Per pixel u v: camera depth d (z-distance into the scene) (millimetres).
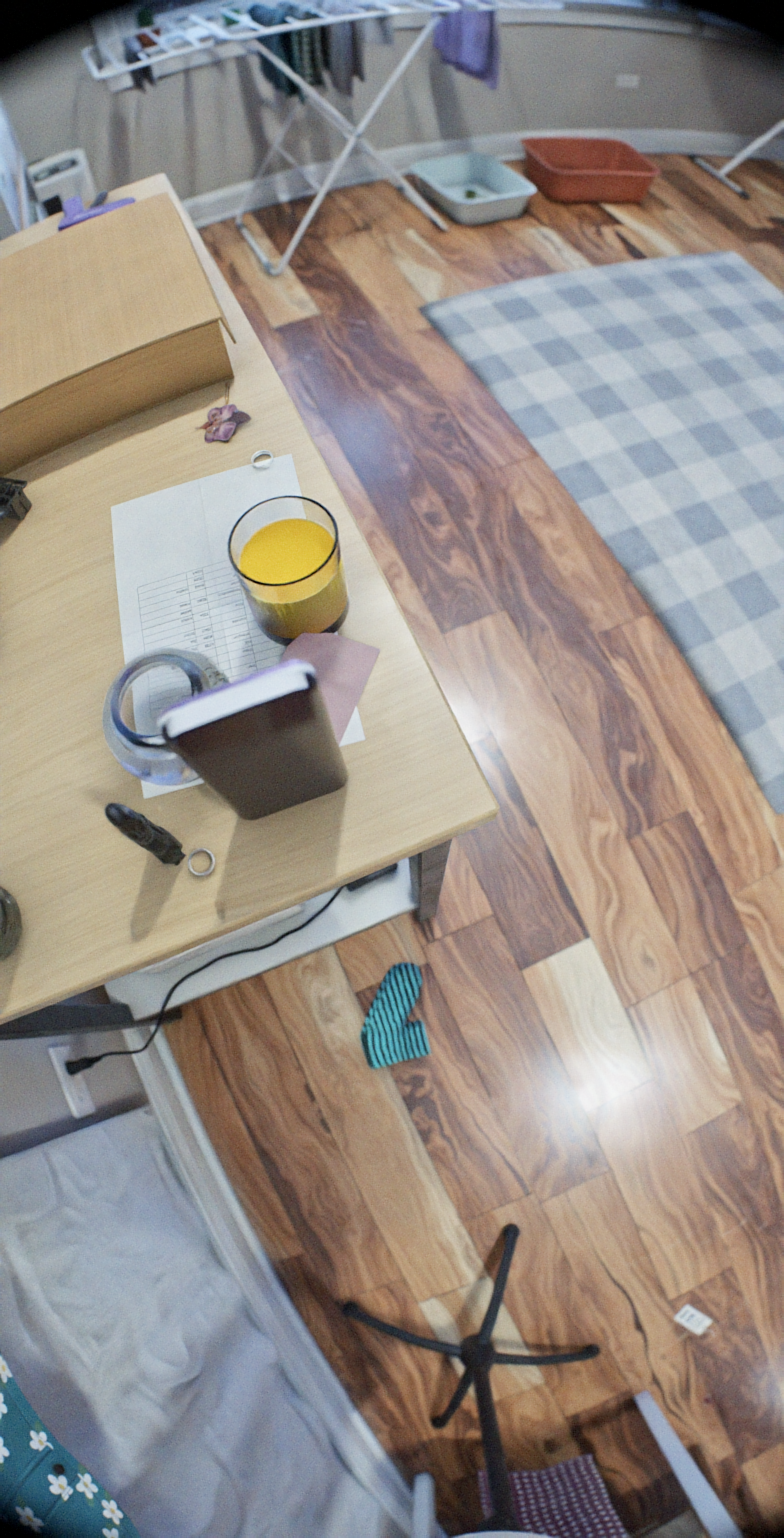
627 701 1505
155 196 643
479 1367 1007
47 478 620
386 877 1149
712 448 1686
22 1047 858
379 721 546
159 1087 1234
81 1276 666
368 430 1704
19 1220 616
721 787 1454
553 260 1911
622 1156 1269
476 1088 1313
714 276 1909
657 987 1354
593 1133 1283
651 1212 1234
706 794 1451
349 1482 889
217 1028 1348
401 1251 1228
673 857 1419
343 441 1696
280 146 1819
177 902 514
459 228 1965
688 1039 1325
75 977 500
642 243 1956
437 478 1659
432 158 2056
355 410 1724
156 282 585
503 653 1536
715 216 2040
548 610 1562
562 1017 1345
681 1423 1081
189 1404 673
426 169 1959
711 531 1614
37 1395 448
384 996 1346
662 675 1520
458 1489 1053
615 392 1735
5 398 549
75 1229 719
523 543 1608
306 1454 822
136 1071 1197
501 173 1944
